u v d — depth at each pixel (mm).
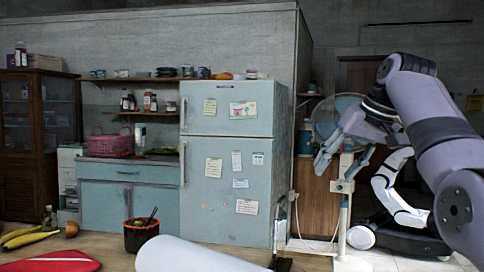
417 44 4711
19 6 3798
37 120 2578
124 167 2438
